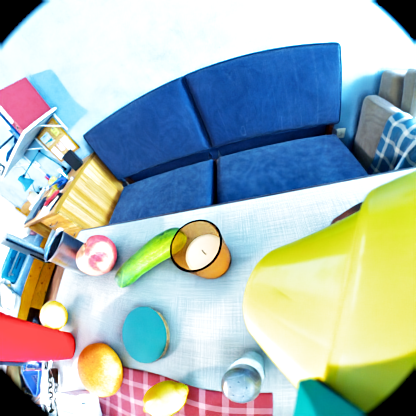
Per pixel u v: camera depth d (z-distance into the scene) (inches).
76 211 34.81
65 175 39.87
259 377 3.67
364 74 20.88
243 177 30.04
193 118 31.10
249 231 10.35
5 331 4.22
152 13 16.88
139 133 33.58
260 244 9.57
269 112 28.57
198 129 33.01
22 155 38.88
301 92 24.38
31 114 23.45
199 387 5.66
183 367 6.58
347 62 20.23
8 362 3.77
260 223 10.39
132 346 7.60
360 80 22.29
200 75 24.37
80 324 10.03
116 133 33.46
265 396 4.54
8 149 28.16
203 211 12.70
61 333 8.54
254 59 21.36
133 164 40.72
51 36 15.15
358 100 26.19
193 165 38.04
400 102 18.39
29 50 15.36
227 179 31.16
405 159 17.27
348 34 15.53
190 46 22.67
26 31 11.54
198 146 36.10
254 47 22.21
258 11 16.47
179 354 7.11
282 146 31.30
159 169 47.37
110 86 27.97
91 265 10.32
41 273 55.66
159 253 10.11
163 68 26.09
